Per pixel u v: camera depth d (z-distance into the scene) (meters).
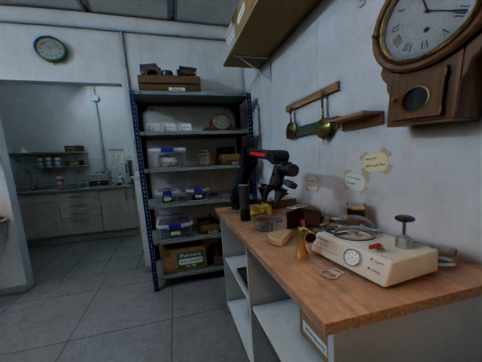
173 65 2.123
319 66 1.174
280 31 1.351
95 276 2.243
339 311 0.461
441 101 0.579
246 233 0.977
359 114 0.841
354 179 1.026
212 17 2.063
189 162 2.261
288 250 0.776
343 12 0.988
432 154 0.709
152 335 1.435
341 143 1.083
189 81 1.821
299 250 0.695
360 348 0.470
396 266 0.529
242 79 2.297
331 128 1.100
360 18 0.909
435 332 0.521
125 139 3.799
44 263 2.619
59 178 3.500
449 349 0.540
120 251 2.863
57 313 1.706
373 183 0.932
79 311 1.714
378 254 0.565
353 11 0.938
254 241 0.877
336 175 1.141
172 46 2.103
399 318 0.488
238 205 1.371
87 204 3.246
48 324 1.592
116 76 2.019
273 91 1.702
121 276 2.215
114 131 3.745
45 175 3.574
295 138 1.477
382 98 0.852
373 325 0.472
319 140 1.241
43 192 3.063
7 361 1.296
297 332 0.862
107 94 3.659
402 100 0.672
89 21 1.925
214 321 1.530
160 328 1.492
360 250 0.600
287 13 1.188
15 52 1.828
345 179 1.083
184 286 1.980
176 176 2.246
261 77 1.882
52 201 3.135
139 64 1.861
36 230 3.128
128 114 2.077
